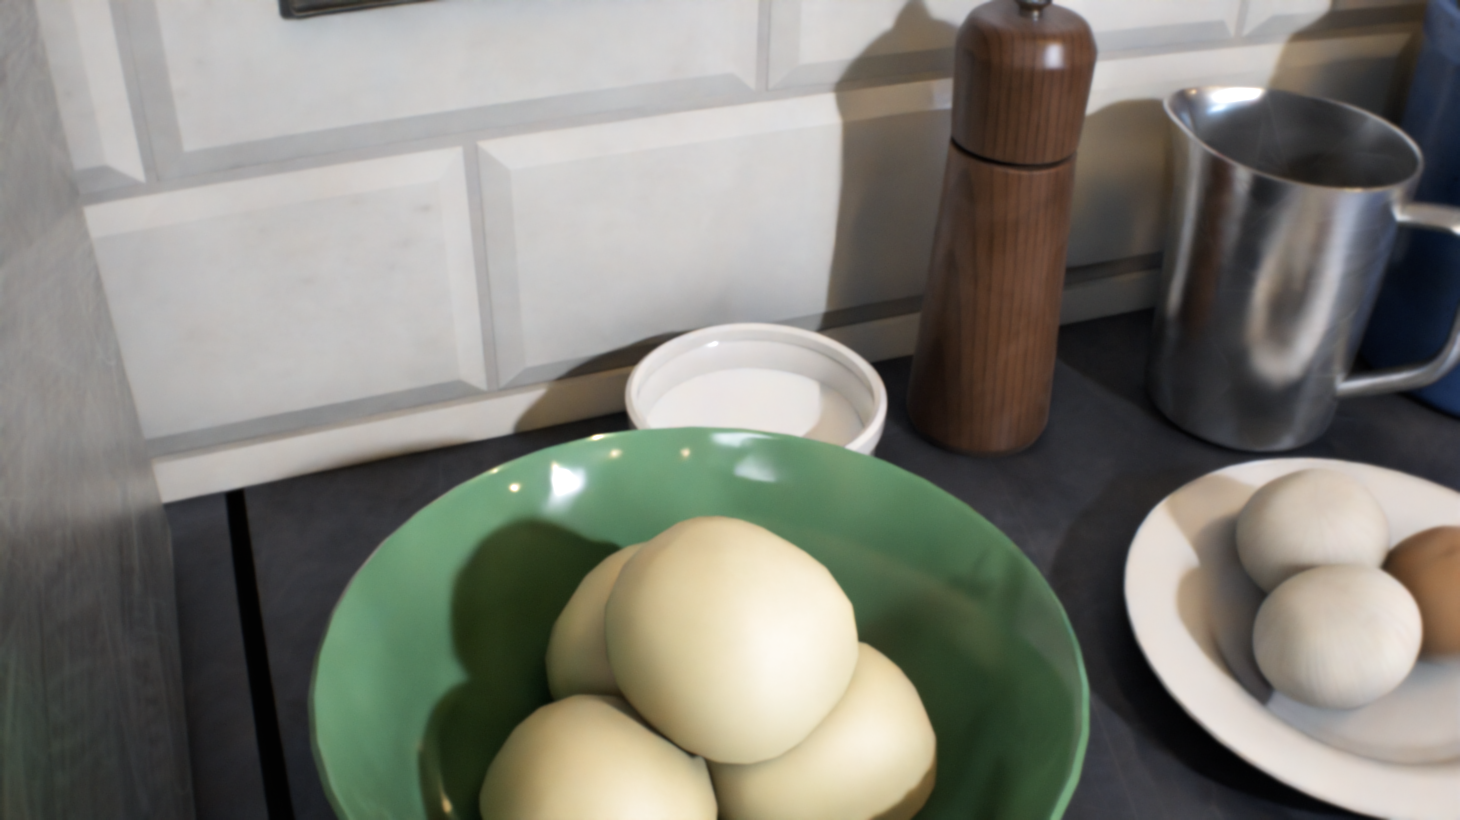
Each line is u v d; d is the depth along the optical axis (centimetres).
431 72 44.9
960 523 38.7
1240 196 47.6
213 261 45.8
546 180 48.6
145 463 42.8
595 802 30.9
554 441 53.5
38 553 23.9
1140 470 52.5
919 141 53.1
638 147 49.2
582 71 46.7
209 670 43.3
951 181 48.3
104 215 43.7
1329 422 53.9
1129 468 52.6
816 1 48.3
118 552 33.5
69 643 25.0
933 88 52.3
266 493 50.6
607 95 47.7
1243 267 48.9
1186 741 41.5
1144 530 46.9
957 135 47.3
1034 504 50.8
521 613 40.4
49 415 27.8
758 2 48.0
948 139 53.5
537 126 47.7
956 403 51.8
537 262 50.3
